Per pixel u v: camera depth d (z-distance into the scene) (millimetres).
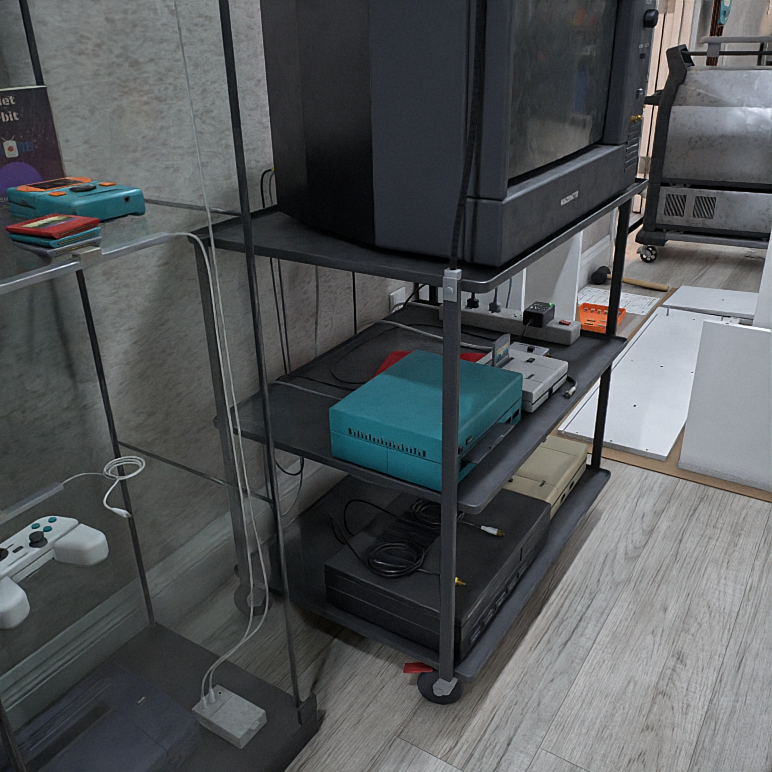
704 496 1753
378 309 1826
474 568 1250
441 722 1215
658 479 1821
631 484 1805
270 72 1117
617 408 2107
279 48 1073
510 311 1601
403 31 872
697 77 3018
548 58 946
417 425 1059
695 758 1144
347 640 1381
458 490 1068
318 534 1495
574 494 1593
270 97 1138
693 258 3398
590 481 1635
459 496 1054
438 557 1278
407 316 1687
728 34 4422
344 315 1709
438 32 850
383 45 893
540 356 1369
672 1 3680
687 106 3054
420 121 904
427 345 1536
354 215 1037
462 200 858
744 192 3083
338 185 1046
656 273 3223
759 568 1524
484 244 918
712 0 3923
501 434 1113
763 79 2917
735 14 4462
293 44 1034
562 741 1177
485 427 1116
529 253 1015
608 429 2003
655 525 1660
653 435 1969
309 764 1154
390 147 940
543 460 1589
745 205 3100
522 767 1139
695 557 1560
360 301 1752
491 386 1162
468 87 854
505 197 889
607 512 1708
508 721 1213
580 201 1113
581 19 1006
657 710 1224
